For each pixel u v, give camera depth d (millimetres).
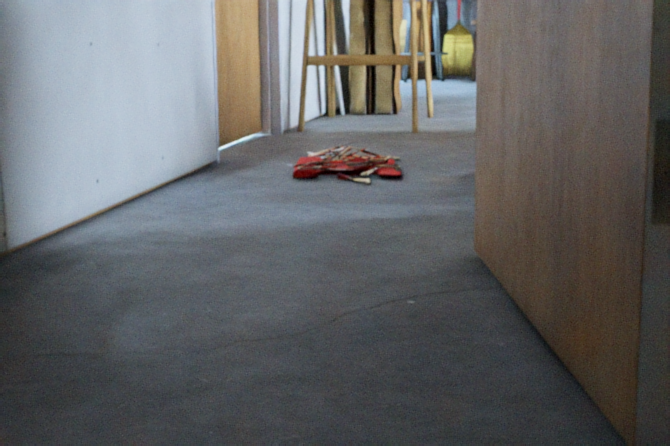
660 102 841
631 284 894
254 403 1061
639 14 860
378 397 1074
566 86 1102
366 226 2010
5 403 1070
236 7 3441
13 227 1788
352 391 1092
